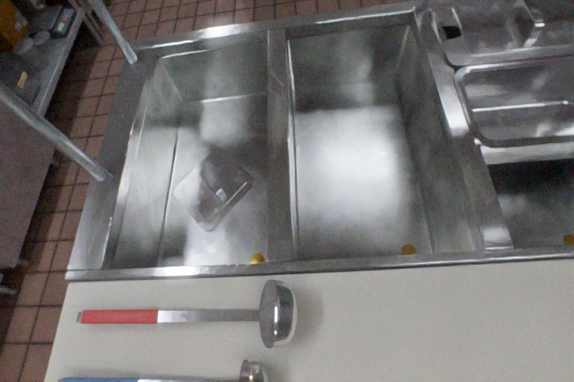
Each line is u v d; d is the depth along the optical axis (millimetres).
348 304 429
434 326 403
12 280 1518
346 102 811
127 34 2228
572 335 376
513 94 605
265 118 824
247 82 825
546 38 562
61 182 1736
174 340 439
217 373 414
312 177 732
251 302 447
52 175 1767
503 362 375
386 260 446
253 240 687
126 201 585
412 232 646
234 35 698
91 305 477
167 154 772
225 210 720
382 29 690
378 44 725
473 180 478
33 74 1740
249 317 430
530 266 416
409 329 405
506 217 632
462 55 575
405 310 415
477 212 456
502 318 395
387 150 735
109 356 442
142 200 642
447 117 532
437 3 652
